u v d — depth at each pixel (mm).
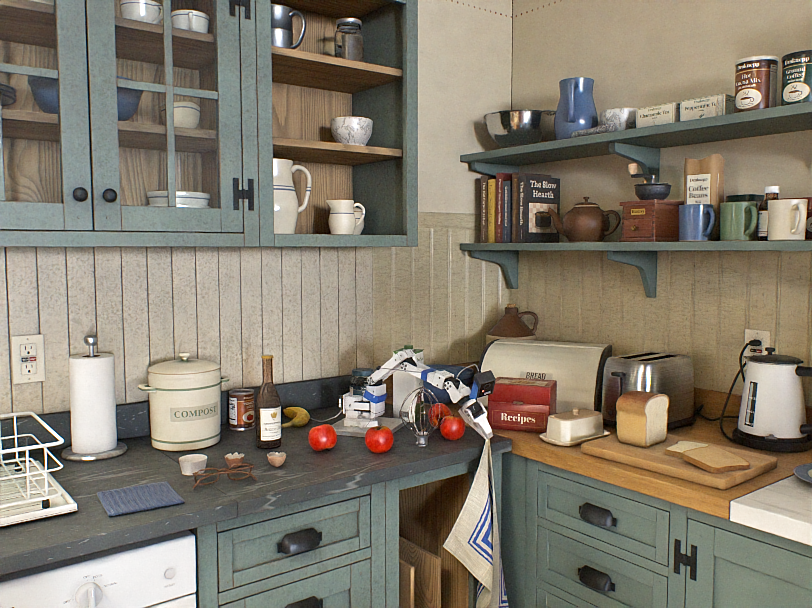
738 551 1440
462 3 2512
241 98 1697
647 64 2227
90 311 1815
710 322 2102
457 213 2546
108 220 1531
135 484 1516
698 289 2127
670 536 1560
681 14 2129
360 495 1631
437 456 1719
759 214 1792
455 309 2575
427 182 2465
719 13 2038
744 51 1987
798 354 1910
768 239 1728
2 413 1709
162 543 1346
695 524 1512
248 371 2089
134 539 1291
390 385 2395
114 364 1859
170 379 1742
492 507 1839
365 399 1961
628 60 2280
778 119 1705
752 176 1987
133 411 1881
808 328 1887
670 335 2207
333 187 2221
